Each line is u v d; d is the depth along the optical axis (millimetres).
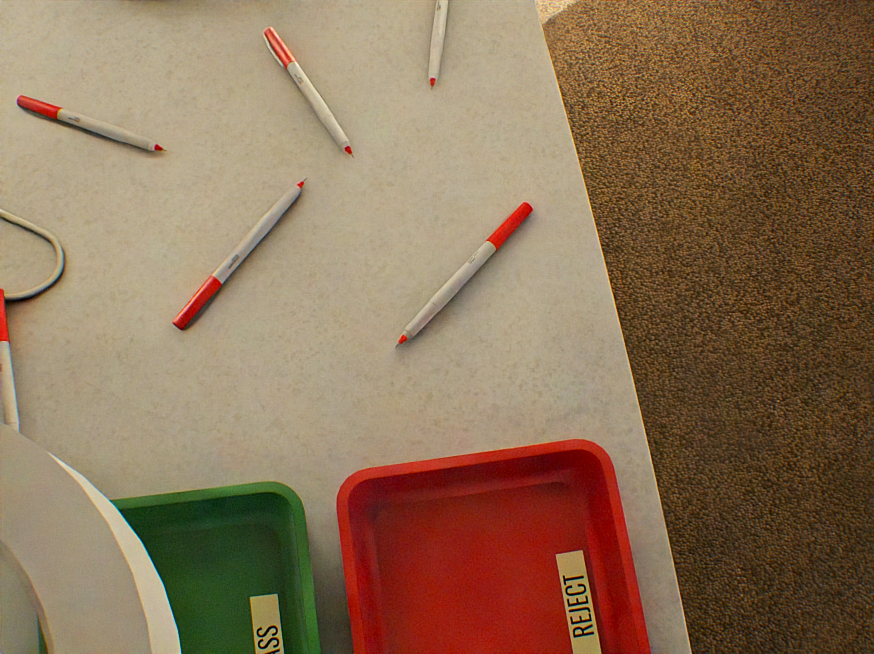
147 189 684
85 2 758
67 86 722
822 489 1507
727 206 1715
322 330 641
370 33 742
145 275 657
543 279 658
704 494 1505
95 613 210
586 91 1811
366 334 641
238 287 653
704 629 1420
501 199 682
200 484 599
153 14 751
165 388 624
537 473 598
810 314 1631
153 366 630
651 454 1531
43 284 648
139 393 623
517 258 664
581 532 587
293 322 644
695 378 1583
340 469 604
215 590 571
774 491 1506
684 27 1883
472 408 621
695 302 1638
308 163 693
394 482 581
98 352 634
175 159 694
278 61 726
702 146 1766
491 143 701
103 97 717
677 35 1874
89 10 754
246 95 717
